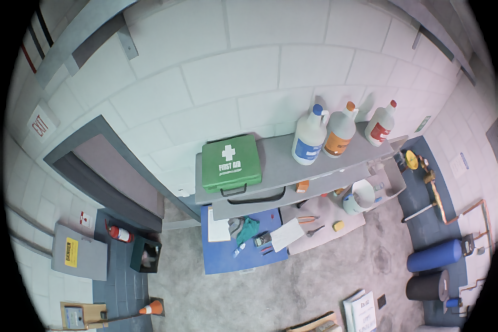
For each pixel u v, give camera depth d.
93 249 0.940
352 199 1.236
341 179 1.135
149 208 1.960
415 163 1.529
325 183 1.130
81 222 0.928
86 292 0.678
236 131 0.847
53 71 0.131
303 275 1.877
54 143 0.444
